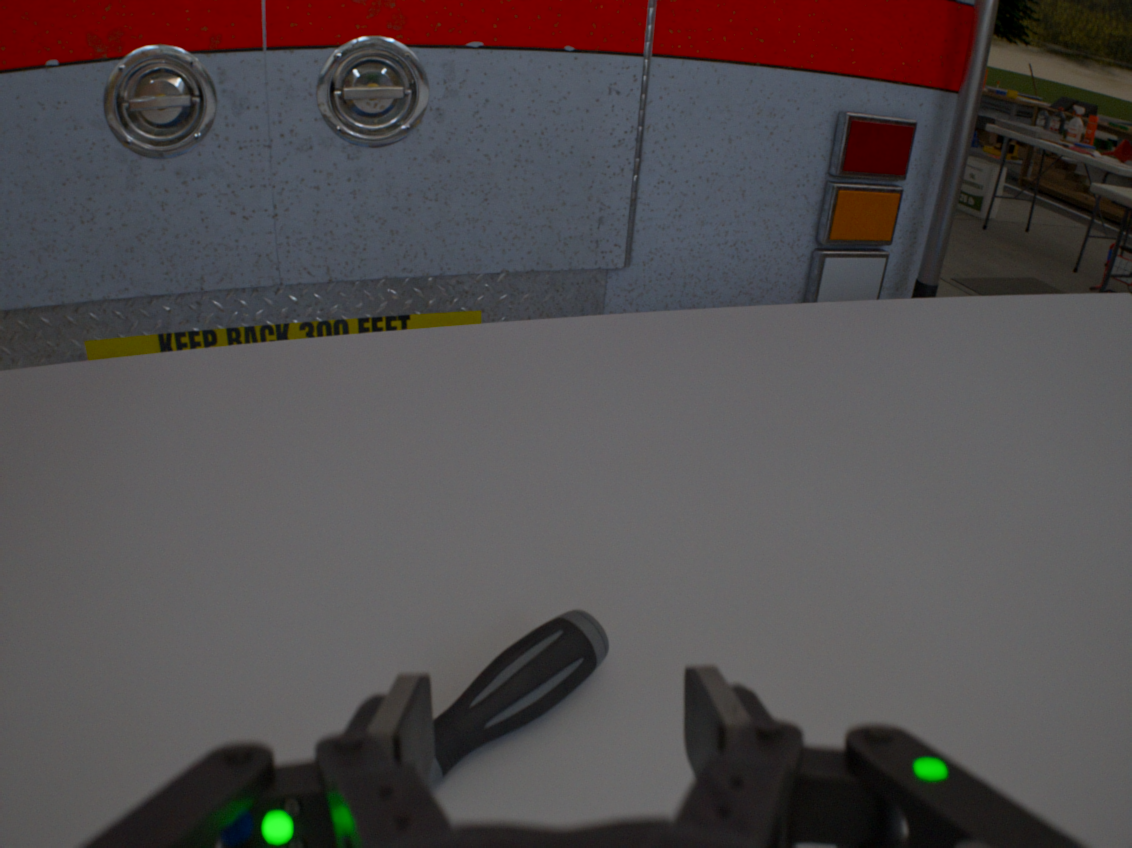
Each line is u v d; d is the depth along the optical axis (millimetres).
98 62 891
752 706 156
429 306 1229
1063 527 479
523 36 1049
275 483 468
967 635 387
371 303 1197
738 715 142
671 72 1150
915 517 481
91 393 549
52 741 289
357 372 605
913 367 689
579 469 506
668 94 1167
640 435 549
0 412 516
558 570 418
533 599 397
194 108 979
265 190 1050
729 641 379
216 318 1132
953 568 437
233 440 507
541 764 310
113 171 968
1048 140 4569
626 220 1239
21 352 1055
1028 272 4349
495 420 554
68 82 890
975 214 5593
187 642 349
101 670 327
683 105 1183
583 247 1241
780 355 688
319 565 407
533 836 102
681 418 574
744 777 105
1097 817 284
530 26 1044
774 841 106
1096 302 942
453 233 1167
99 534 410
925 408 618
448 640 368
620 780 305
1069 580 430
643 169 1218
